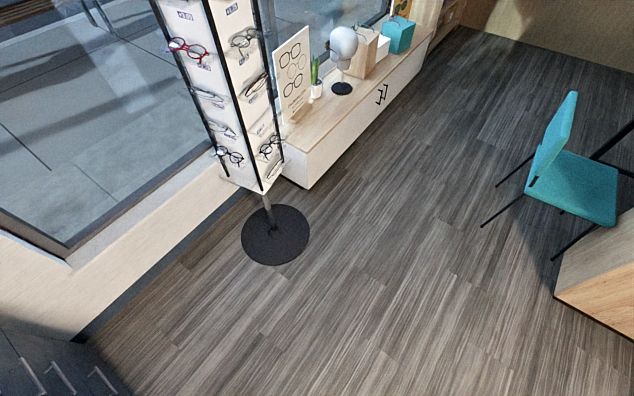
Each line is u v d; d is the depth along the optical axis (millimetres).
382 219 1958
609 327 1543
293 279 1718
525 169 2217
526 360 1472
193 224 1781
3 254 1018
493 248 1833
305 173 1893
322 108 1929
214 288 1687
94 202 2041
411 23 2232
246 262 1780
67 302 1322
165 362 1468
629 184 2131
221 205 1915
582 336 1537
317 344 1515
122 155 2306
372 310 1615
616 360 1472
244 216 1973
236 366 1458
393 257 1798
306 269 1754
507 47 3275
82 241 1327
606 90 2802
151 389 1402
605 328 1559
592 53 3052
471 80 2901
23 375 909
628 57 2912
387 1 2611
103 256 1361
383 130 2473
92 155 2306
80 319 1429
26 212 1993
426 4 2670
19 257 1065
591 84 2860
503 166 2235
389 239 1871
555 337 1534
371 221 1949
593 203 1464
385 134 2444
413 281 1710
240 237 1880
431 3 2641
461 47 3276
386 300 1646
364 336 1537
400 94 2768
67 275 1253
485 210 2000
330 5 3924
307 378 1428
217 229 1915
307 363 1465
